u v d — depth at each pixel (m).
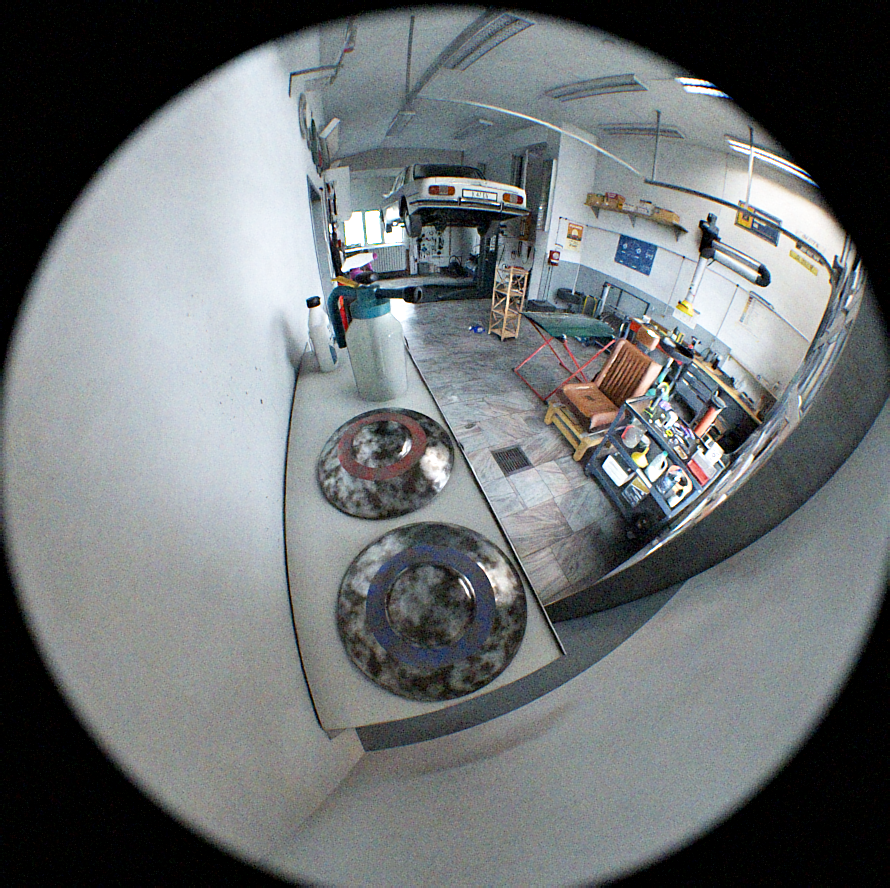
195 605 0.117
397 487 0.366
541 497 2.032
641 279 2.952
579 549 1.739
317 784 0.091
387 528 0.354
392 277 6.990
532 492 2.062
